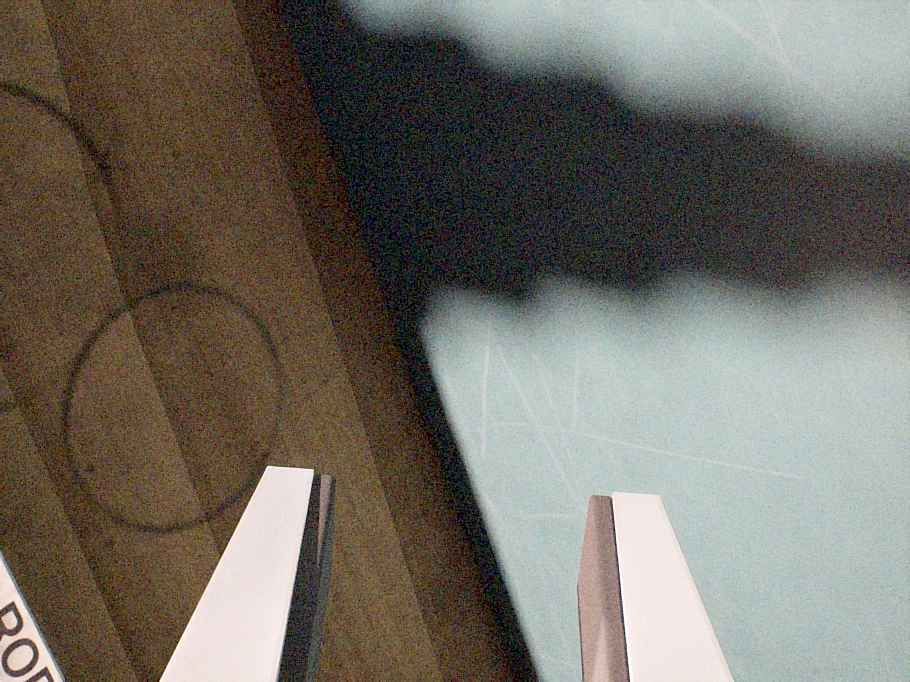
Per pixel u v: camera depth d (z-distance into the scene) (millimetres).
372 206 345
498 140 302
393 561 377
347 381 360
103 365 320
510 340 332
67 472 319
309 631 125
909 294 246
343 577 368
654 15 256
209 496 341
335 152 345
